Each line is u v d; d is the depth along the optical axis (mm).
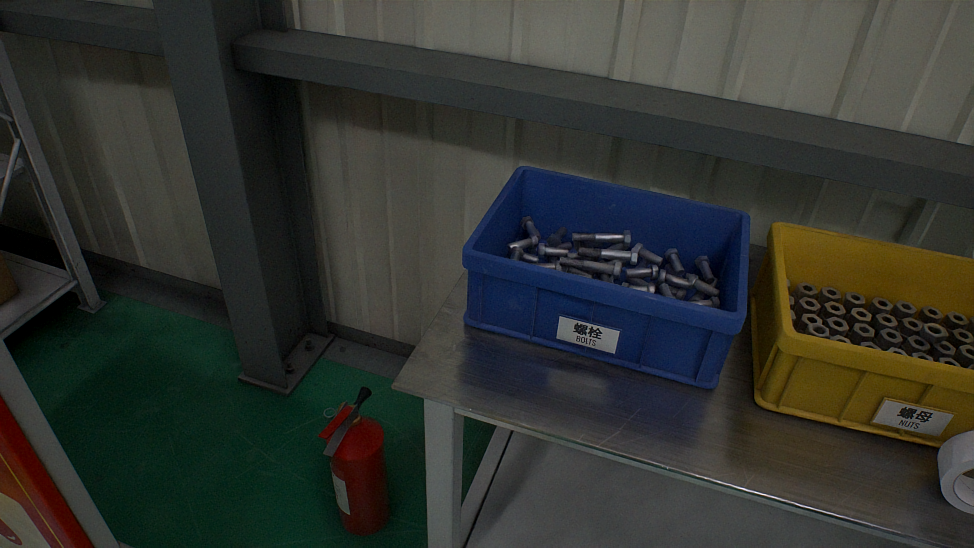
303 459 1757
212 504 1632
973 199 1109
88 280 2140
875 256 1041
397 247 1859
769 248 1037
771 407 920
